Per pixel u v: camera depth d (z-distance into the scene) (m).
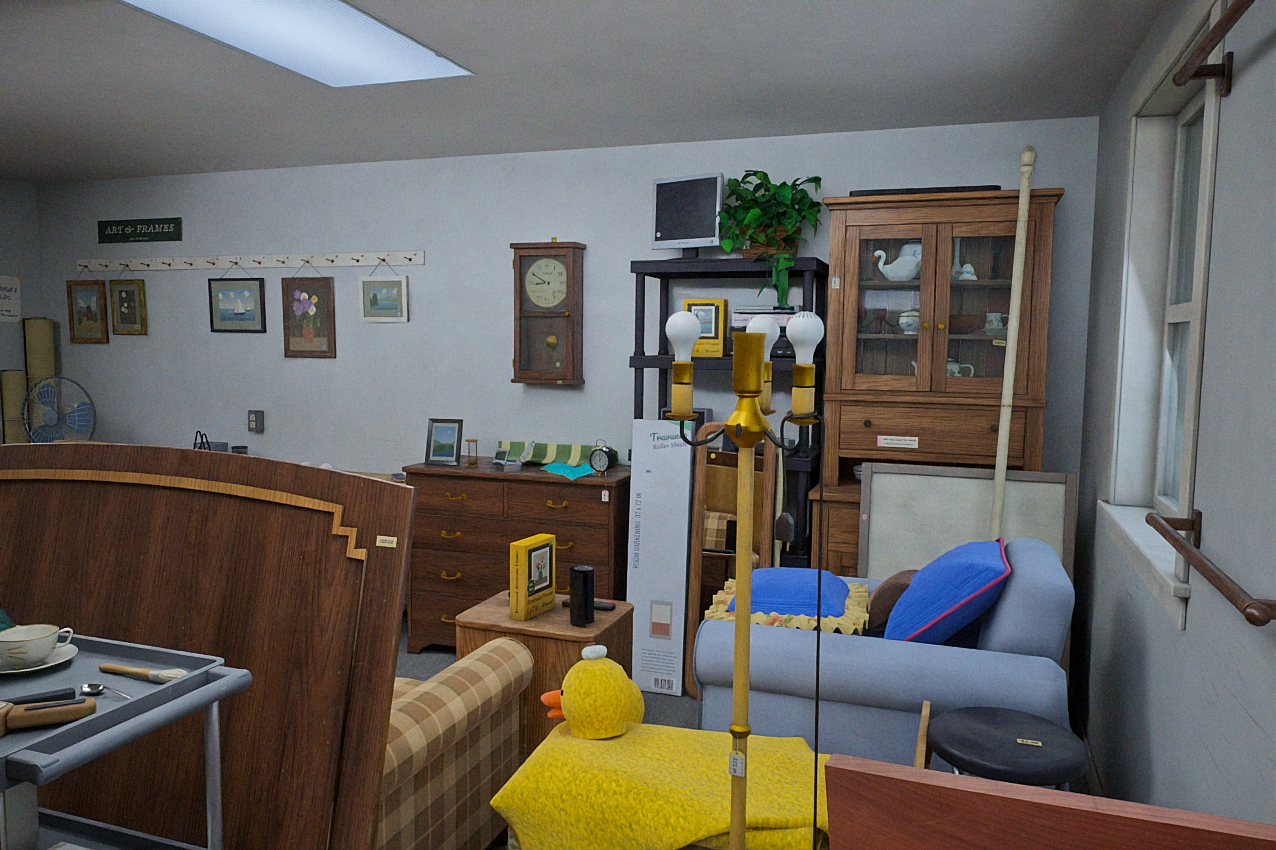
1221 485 1.668
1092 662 3.093
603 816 1.855
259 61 2.948
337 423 4.802
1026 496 3.197
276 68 3.022
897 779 0.706
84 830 1.705
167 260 5.081
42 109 3.609
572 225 4.271
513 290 4.399
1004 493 3.221
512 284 4.399
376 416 4.718
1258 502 1.459
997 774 1.738
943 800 0.690
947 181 3.710
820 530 1.481
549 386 4.376
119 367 5.278
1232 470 1.605
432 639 4.135
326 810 1.749
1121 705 2.540
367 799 1.725
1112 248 3.052
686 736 2.102
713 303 3.725
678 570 3.699
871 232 3.517
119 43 2.784
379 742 1.736
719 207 3.733
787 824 1.779
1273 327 1.424
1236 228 1.645
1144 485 2.755
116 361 5.282
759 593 2.624
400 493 1.808
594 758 1.976
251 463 1.937
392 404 4.679
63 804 1.954
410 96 3.350
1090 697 3.103
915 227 3.462
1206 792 1.678
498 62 2.928
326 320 4.745
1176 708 1.926
